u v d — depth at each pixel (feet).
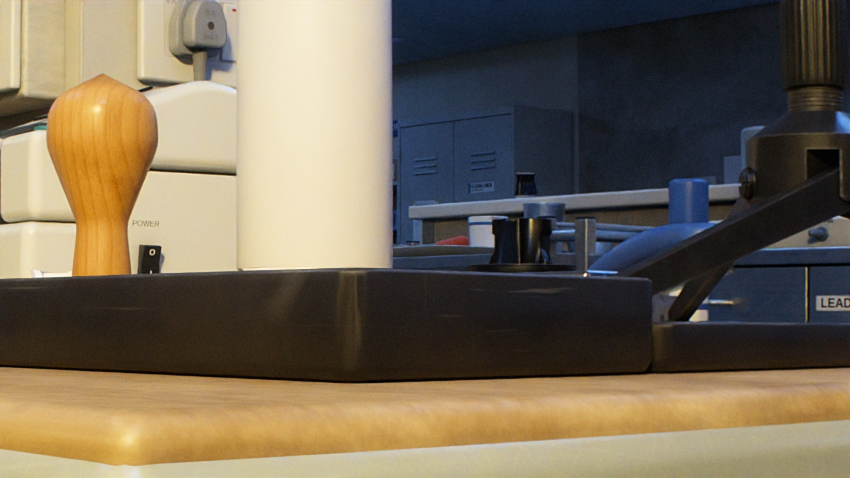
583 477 0.617
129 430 0.514
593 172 29.797
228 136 3.102
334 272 0.738
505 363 0.792
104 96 1.458
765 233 1.582
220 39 4.075
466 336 0.774
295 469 0.541
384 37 2.324
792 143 1.646
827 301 6.853
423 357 0.757
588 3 27.063
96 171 1.463
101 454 0.517
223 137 3.096
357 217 2.290
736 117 27.066
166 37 4.093
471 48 32.006
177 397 0.605
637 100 28.879
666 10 27.431
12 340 0.955
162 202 3.033
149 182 3.018
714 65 27.419
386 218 2.333
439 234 11.644
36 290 0.934
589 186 29.886
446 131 30.735
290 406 0.558
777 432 0.696
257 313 0.780
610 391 0.661
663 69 28.360
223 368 0.803
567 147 30.103
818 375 0.859
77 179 1.472
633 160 28.995
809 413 0.715
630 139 29.041
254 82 2.323
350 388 0.686
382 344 0.740
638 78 28.844
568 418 0.623
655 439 0.648
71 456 0.531
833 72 1.665
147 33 4.061
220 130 3.093
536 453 0.606
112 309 0.875
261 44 2.311
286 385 0.716
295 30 2.280
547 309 0.810
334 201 2.280
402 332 0.748
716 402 0.678
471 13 28.284
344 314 0.735
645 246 2.720
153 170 3.079
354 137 2.286
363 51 2.291
